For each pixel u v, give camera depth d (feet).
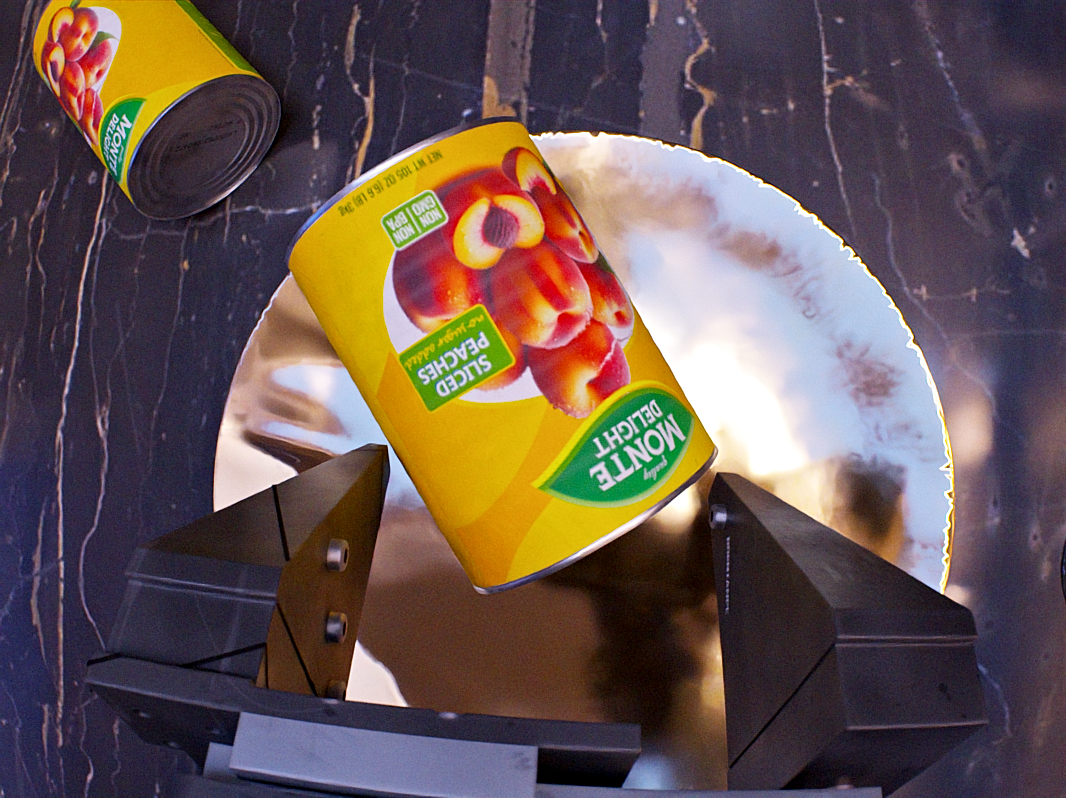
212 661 0.360
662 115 1.082
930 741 0.375
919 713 0.362
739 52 1.071
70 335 1.204
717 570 0.647
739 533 0.592
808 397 1.023
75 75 0.965
